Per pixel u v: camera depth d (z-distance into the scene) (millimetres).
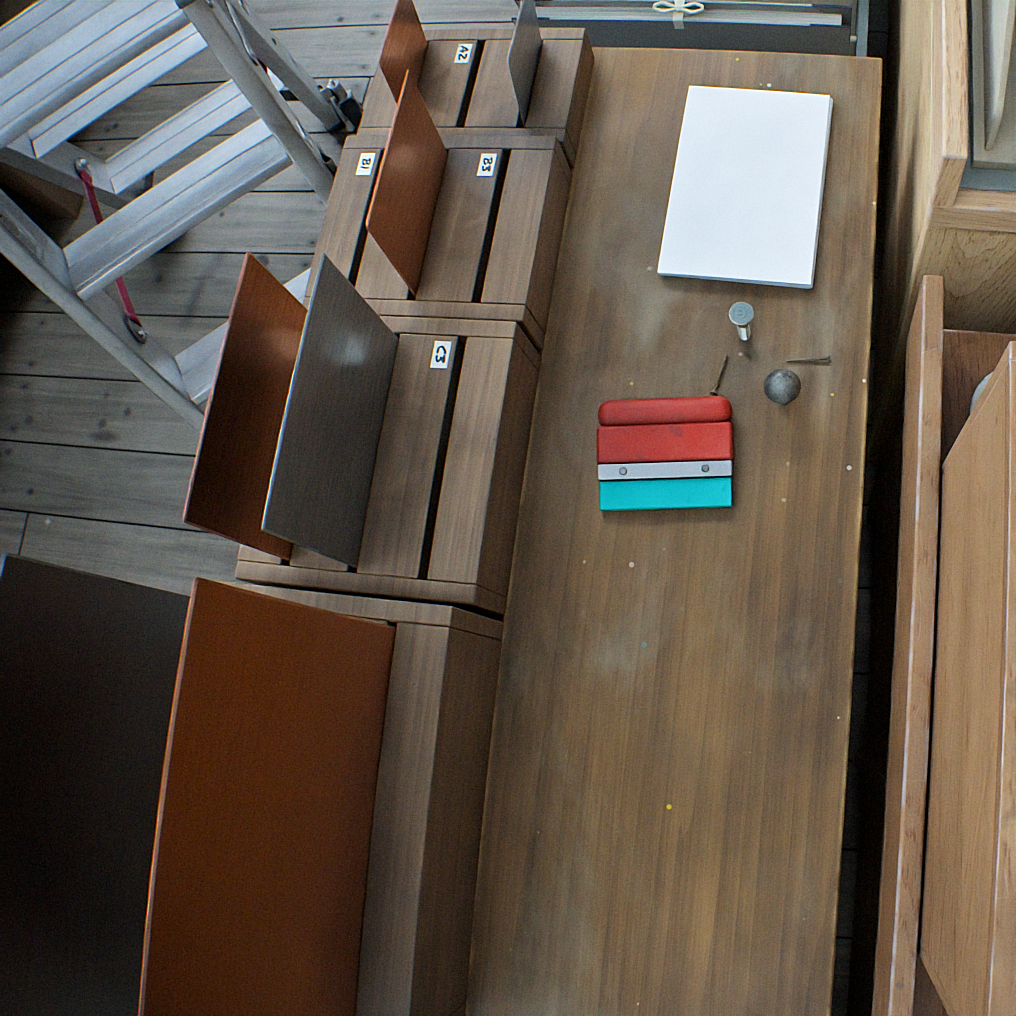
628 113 940
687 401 827
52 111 989
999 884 420
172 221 1178
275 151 1204
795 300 880
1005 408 495
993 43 722
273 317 674
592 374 863
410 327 787
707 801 761
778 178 903
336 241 828
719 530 823
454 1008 686
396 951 610
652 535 822
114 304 1260
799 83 947
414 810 637
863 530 1591
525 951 727
